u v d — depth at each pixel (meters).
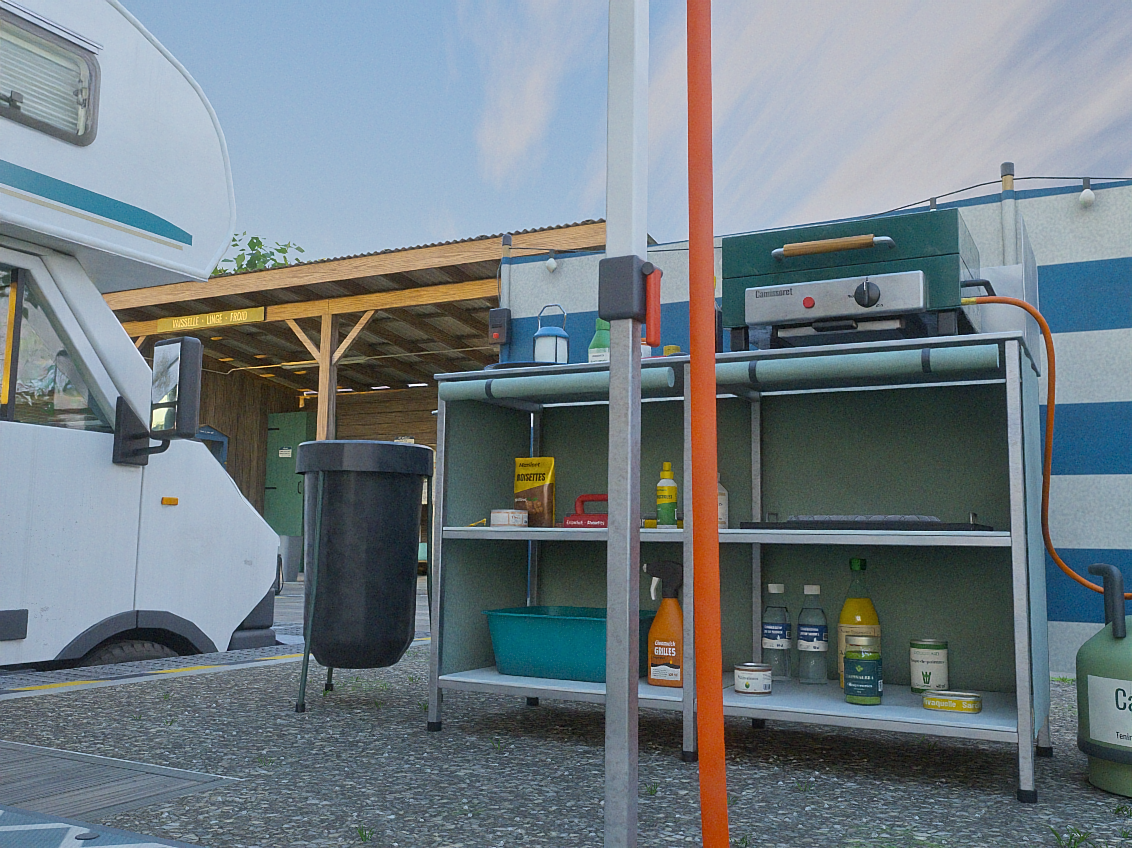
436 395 12.858
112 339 3.522
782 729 2.394
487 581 2.559
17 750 2.035
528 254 8.440
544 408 2.797
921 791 1.805
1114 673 1.798
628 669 0.928
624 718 0.923
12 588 3.168
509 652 2.335
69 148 3.260
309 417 13.039
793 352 2.006
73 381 3.724
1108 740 1.800
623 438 0.954
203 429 12.058
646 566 2.256
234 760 1.967
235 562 3.969
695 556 0.995
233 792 1.720
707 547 0.993
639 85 0.991
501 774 1.885
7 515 3.163
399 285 9.445
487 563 2.562
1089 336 2.458
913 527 1.945
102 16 3.388
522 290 3.211
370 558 2.622
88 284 3.448
